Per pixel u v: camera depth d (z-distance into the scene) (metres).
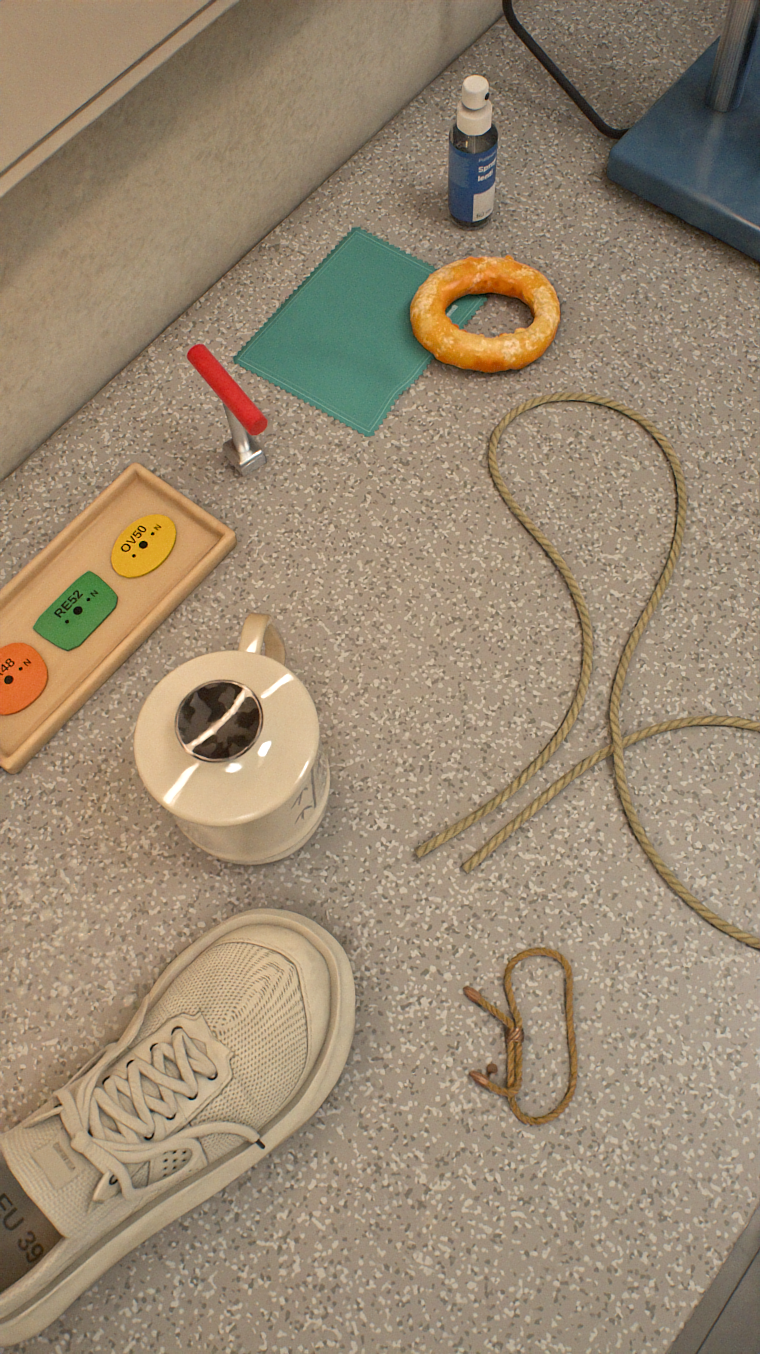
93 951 0.630
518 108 0.876
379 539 0.729
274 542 0.730
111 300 0.741
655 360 0.779
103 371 0.777
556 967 0.620
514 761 0.667
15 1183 0.548
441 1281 0.562
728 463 0.745
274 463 0.753
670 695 0.681
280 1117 0.566
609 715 0.677
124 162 0.678
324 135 0.823
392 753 0.671
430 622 0.704
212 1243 0.571
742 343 0.782
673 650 0.693
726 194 0.790
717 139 0.811
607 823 0.651
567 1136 0.586
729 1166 0.579
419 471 0.748
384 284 0.810
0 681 0.689
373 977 0.621
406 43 0.838
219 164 0.749
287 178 0.817
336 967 0.577
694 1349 1.331
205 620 0.709
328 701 0.685
